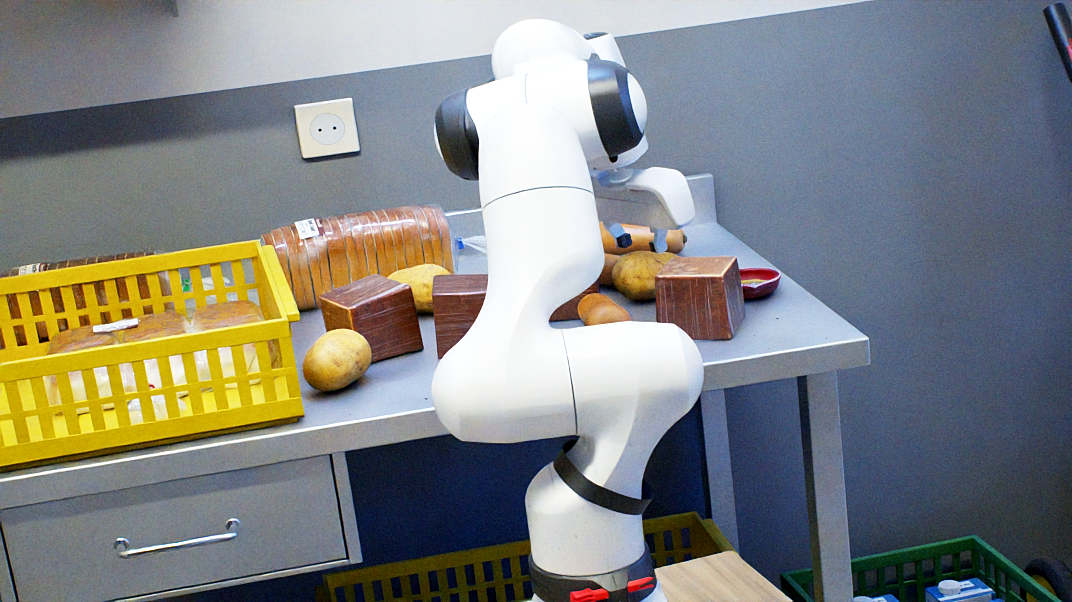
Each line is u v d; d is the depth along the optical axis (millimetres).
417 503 2962
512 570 2846
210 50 2680
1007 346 3072
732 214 2910
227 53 2686
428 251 2662
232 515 2224
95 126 2684
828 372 2346
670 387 1757
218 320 2402
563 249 1782
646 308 2502
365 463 2924
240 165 2740
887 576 3166
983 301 3039
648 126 2839
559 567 1816
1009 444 3130
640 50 2800
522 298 1768
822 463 2384
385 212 2676
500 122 1833
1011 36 2905
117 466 2166
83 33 2641
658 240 2474
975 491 3146
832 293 2984
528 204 1794
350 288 2434
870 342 3024
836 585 2444
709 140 2865
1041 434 3136
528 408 1748
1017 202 2995
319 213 2784
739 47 2828
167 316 2448
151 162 2714
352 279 2645
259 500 2225
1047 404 3120
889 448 3091
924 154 2939
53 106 2664
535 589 1851
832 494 2401
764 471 3061
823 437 2373
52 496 2162
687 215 2419
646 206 2438
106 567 2215
